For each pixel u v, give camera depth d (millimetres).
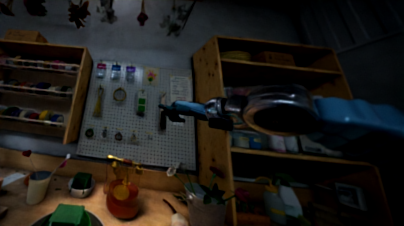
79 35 1049
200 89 809
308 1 990
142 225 447
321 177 677
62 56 922
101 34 1049
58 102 873
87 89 916
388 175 595
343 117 113
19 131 839
